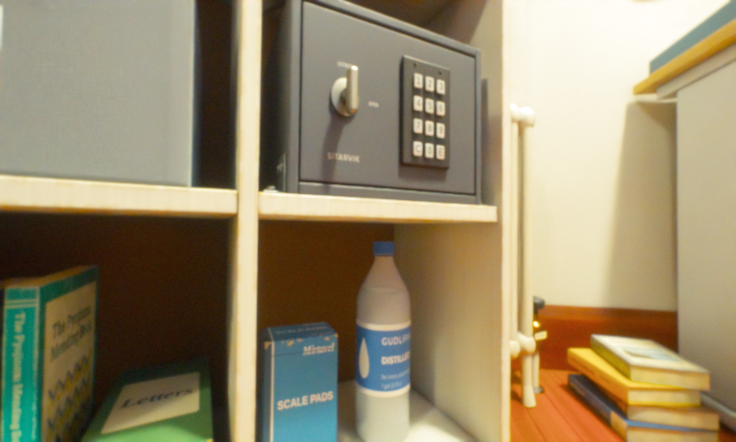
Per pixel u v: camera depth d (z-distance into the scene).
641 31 1.075
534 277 1.108
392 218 0.437
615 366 0.813
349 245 0.776
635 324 1.044
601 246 1.080
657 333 1.034
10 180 0.271
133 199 0.308
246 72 0.351
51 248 0.537
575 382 0.919
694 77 0.867
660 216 1.057
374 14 0.429
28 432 0.318
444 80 0.474
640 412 0.728
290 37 0.382
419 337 0.722
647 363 0.752
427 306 0.697
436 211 0.470
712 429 0.702
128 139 0.315
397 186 0.444
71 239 0.548
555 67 1.111
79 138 0.298
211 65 0.645
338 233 0.764
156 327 0.599
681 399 0.726
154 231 0.600
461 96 0.498
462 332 0.597
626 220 1.071
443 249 0.651
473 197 0.505
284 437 0.463
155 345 0.599
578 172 1.094
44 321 0.333
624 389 0.734
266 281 0.689
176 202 0.323
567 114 1.102
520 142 0.883
